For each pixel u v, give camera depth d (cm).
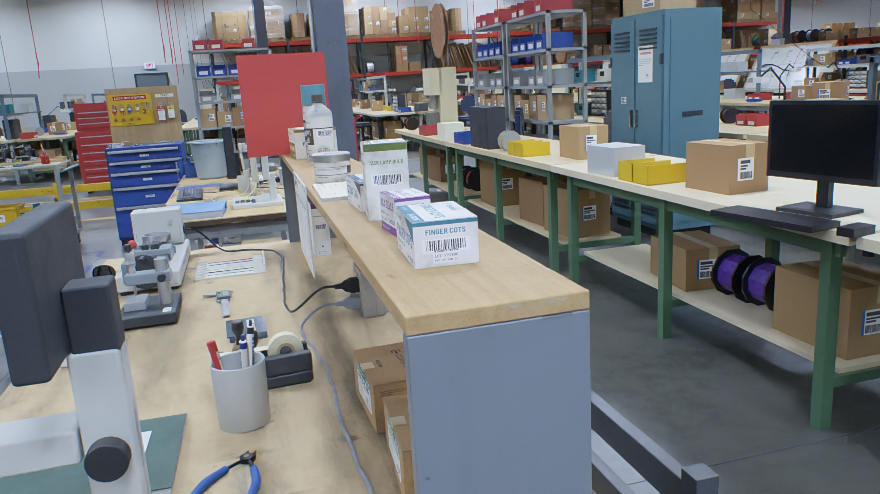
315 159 144.7
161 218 215.6
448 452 63.3
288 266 204.0
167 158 668.0
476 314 61.3
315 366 129.4
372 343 139.3
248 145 212.4
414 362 60.6
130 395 67.8
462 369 62.0
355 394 116.5
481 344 62.0
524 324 62.8
